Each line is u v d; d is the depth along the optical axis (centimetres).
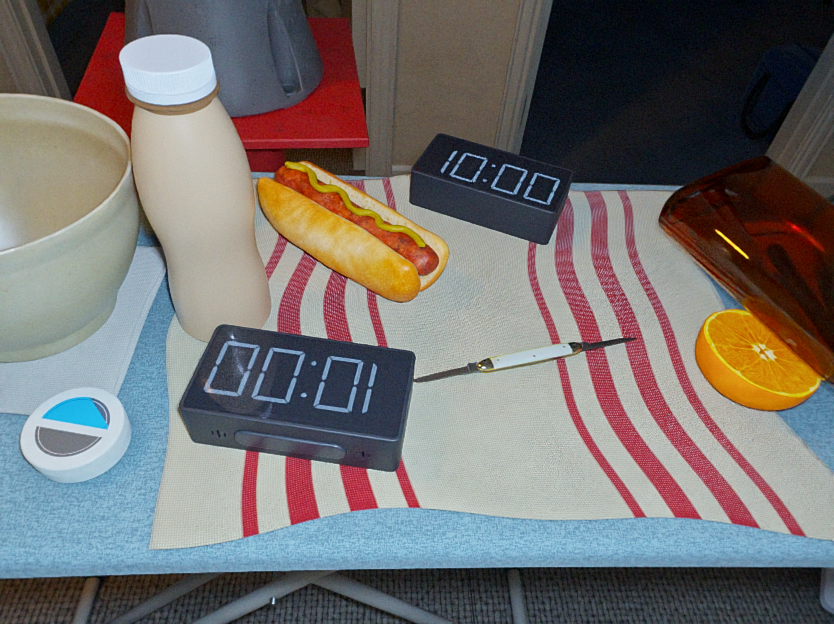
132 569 31.9
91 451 33.0
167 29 67.7
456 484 34.9
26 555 31.2
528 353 40.8
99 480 33.8
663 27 300.4
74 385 37.6
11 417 36.1
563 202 50.1
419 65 165.7
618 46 283.0
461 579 116.7
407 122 177.5
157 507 32.9
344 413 33.7
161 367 39.2
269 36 70.8
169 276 38.1
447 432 37.2
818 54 226.5
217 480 34.1
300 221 43.7
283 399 34.0
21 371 38.1
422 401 38.6
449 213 50.9
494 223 49.8
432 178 49.2
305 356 36.1
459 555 32.8
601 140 227.2
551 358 41.0
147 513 32.7
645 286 47.2
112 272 35.9
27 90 165.7
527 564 33.6
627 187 56.1
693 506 35.0
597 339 43.1
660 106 247.3
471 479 35.2
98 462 33.1
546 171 50.7
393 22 156.3
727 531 34.2
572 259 48.8
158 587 112.4
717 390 40.8
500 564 33.4
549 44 280.0
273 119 73.0
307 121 73.3
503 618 112.6
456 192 49.2
